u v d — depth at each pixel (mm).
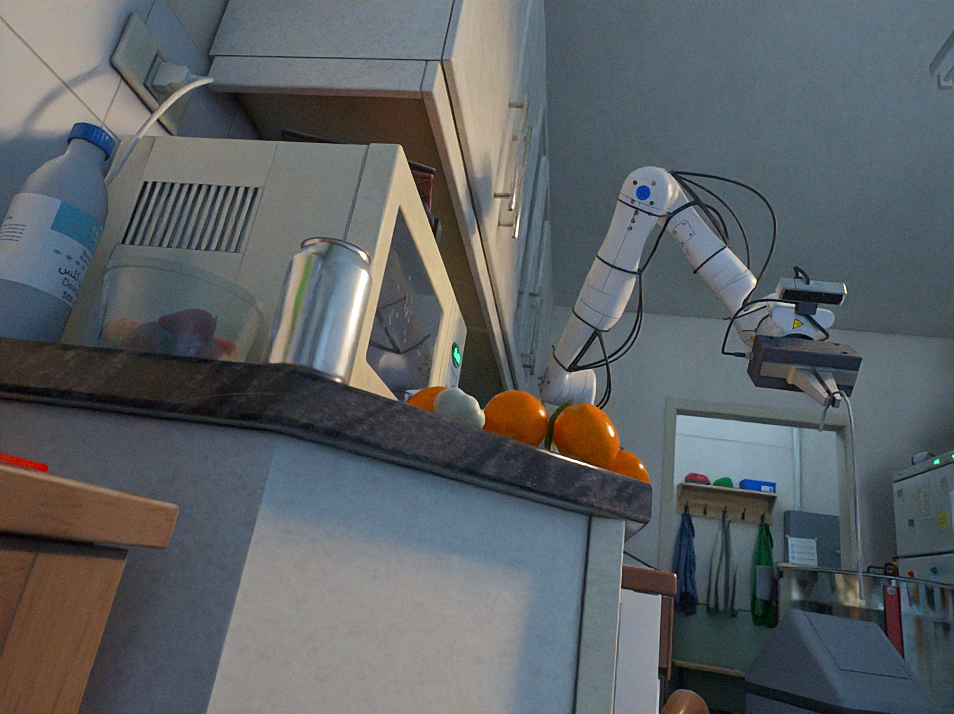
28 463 269
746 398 4345
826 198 3136
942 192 2973
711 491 5501
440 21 846
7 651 237
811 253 3606
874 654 1810
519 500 548
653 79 2593
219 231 629
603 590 568
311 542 426
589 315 1233
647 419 4374
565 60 2568
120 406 424
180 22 817
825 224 3334
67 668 267
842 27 2249
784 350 918
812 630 1797
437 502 495
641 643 986
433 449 467
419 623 466
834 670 1693
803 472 5499
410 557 471
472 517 513
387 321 702
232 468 420
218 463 422
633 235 1161
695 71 2524
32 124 619
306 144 655
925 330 4267
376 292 608
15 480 220
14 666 241
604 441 580
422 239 752
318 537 430
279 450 423
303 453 433
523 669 519
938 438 4108
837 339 4415
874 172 2914
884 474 4070
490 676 497
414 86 811
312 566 424
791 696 1765
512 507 542
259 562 402
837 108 2595
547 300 3027
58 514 239
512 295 1650
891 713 1659
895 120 2609
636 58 2507
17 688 243
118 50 709
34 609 247
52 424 447
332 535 436
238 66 860
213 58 881
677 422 5779
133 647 387
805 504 5406
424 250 765
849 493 4043
